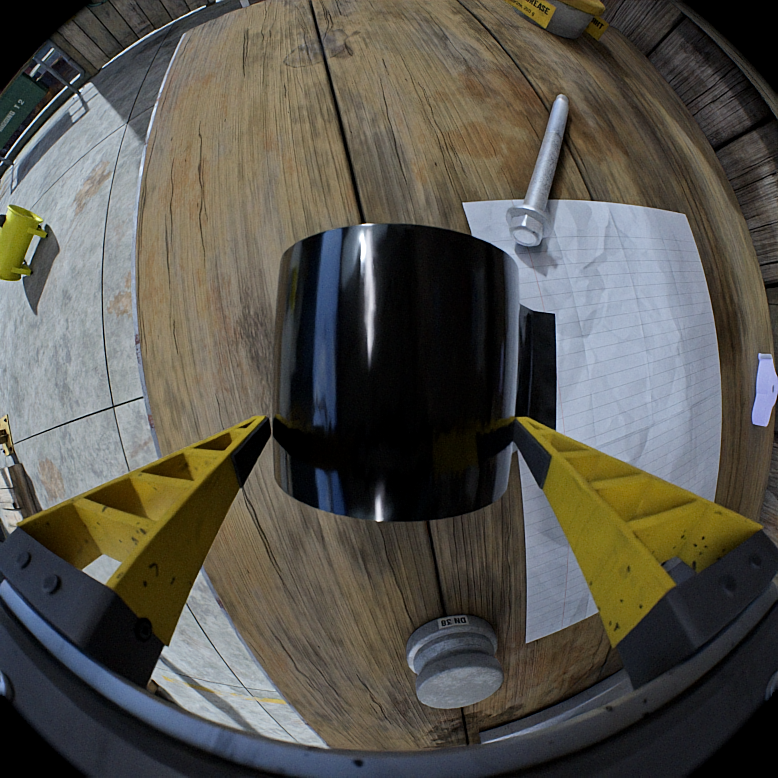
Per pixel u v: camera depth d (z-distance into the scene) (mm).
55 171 916
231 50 133
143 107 922
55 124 841
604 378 156
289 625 166
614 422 158
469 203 149
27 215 791
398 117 144
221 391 155
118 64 824
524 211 128
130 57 827
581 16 90
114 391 1044
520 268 152
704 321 155
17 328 999
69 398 1041
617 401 157
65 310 1008
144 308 151
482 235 150
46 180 916
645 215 149
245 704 1188
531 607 167
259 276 151
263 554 162
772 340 158
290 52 137
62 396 1039
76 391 1039
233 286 151
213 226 148
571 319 154
